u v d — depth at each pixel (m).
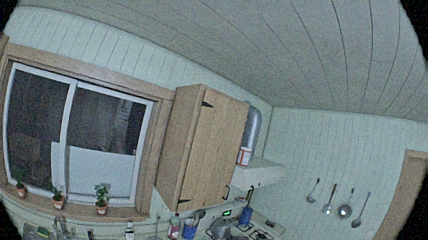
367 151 0.864
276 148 1.686
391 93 0.450
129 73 0.797
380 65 0.353
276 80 1.012
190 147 0.740
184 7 0.492
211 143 0.806
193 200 0.770
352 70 0.518
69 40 0.533
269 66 0.834
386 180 0.605
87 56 0.625
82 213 0.611
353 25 0.285
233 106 0.884
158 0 0.460
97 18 0.583
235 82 1.321
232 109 0.881
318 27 0.389
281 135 1.675
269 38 0.569
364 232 0.569
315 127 1.367
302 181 1.329
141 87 0.836
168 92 0.950
